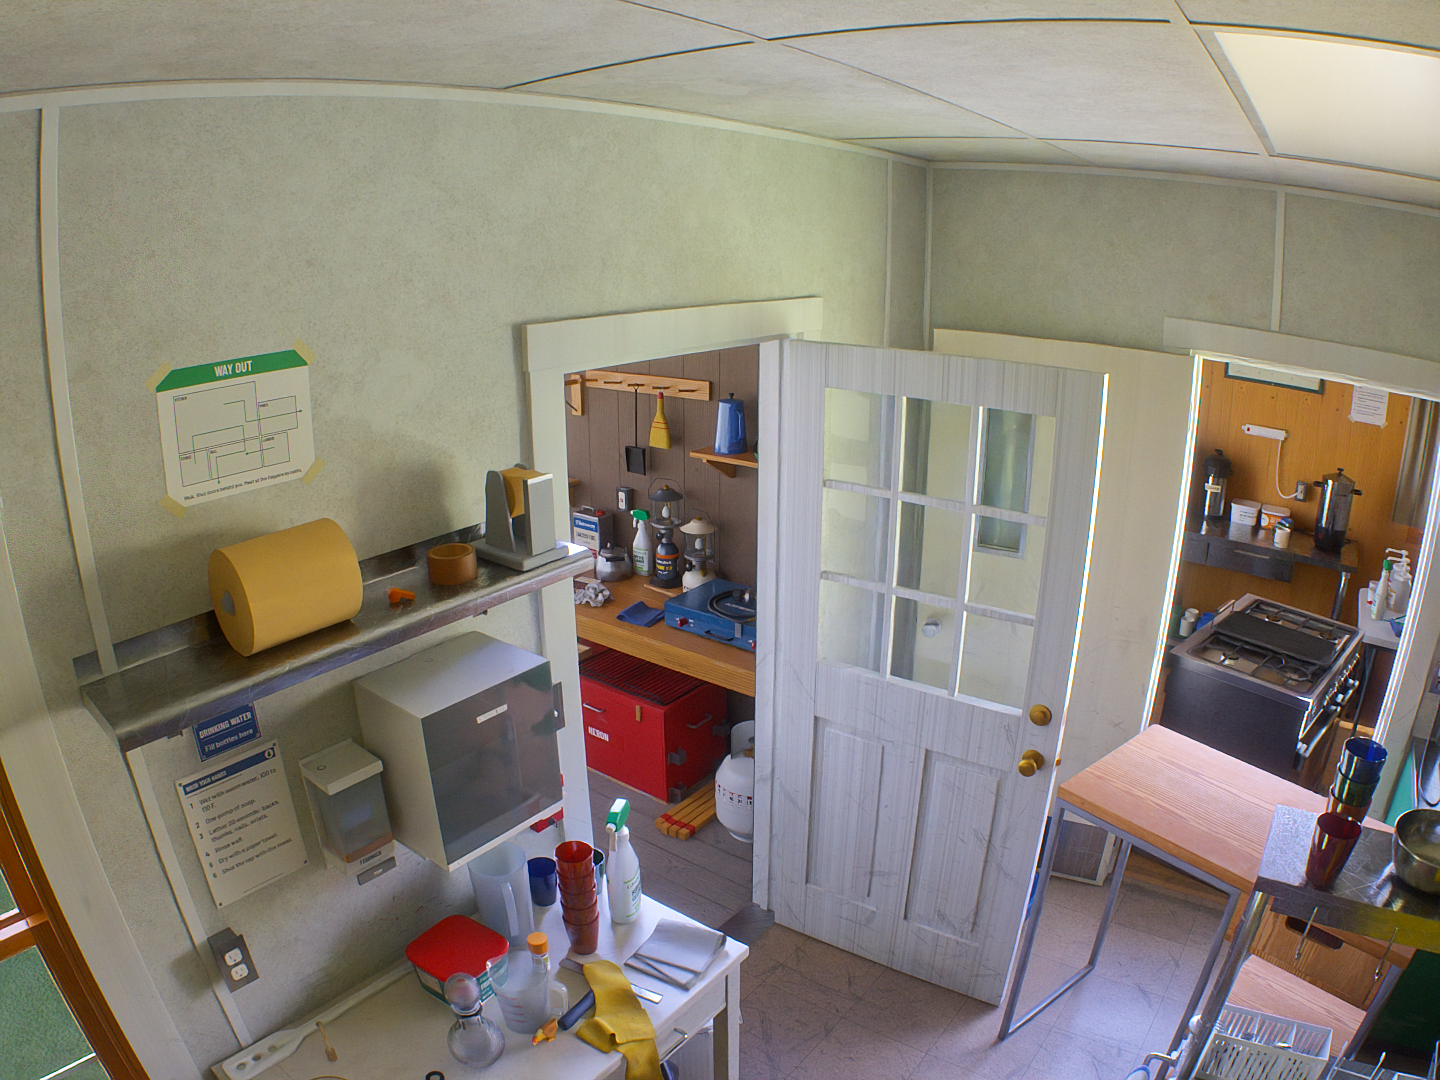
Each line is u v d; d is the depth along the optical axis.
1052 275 2.870
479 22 1.048
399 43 1.110
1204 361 4.814
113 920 1.223
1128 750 2.393
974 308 3.071
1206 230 2.515
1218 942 1.887
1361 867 1.179
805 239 2.499
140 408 1.183
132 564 1.218
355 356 1.486
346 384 1.484
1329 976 1.629
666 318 2.086
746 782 3.514
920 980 2.855
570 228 1.816
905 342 3.097
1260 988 2.064
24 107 0.893
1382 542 4.395
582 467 4.414
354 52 1.123
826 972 2.912
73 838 1.157
